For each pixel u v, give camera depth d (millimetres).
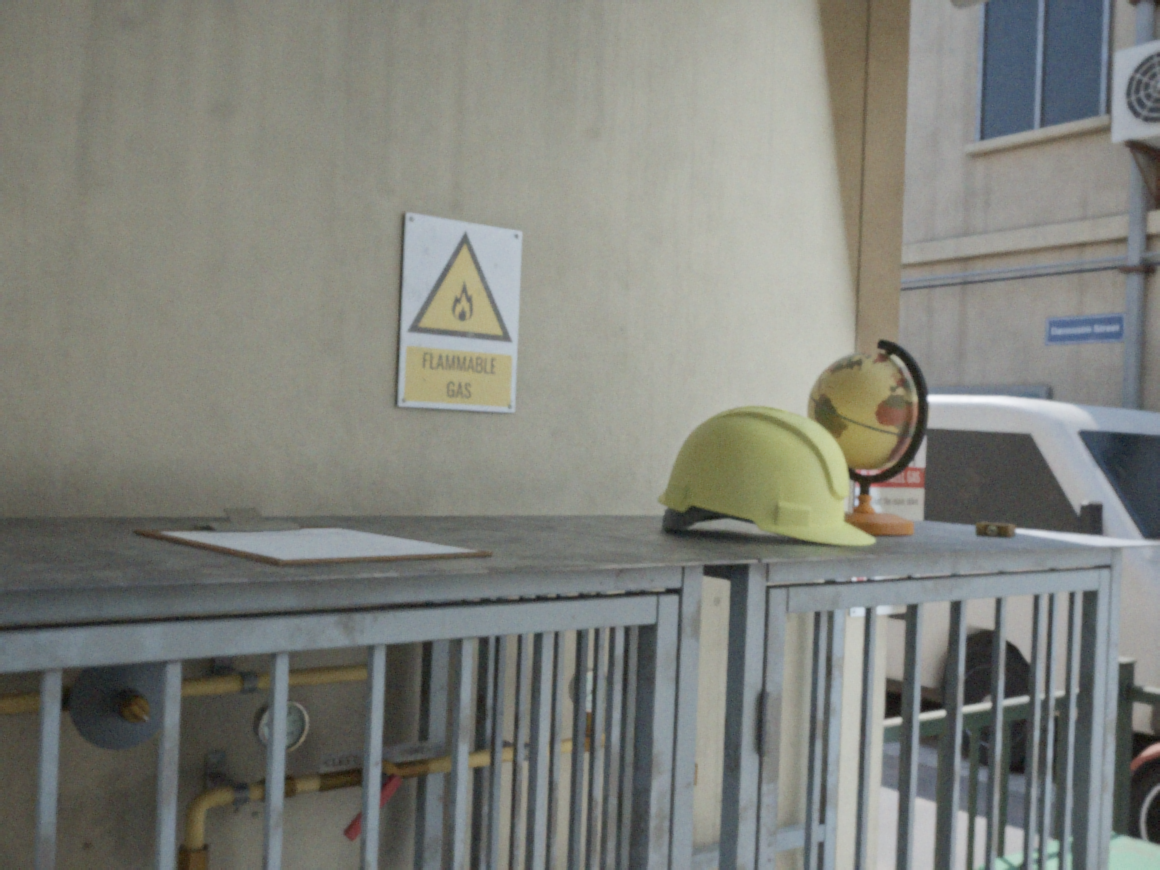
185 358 1494
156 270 1470
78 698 1302
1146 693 2842
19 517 1354
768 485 1442
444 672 1661
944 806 1946
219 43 1510
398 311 1671
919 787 5660
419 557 1073
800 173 2150
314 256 1594
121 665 1324
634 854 1216
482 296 1747
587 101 1860
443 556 1091
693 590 1228
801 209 2154
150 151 1462
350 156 1622
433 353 1700
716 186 2028
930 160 9152
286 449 1577
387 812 1679
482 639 1717
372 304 1647
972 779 2550
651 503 1957
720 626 2057
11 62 1366
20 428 1381
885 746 6414
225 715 1535
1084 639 1710
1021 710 2633
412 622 1032
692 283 2000
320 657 1613
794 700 2173
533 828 1127
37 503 1394
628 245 1916
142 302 1461
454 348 1721
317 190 1595
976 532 1717
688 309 1996
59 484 1408
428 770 1599
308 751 1605
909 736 1467
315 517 1549
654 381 1955
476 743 1721
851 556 1298
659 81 1947
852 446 1643
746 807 1281
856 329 2254
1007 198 8581
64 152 1402
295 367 1582
